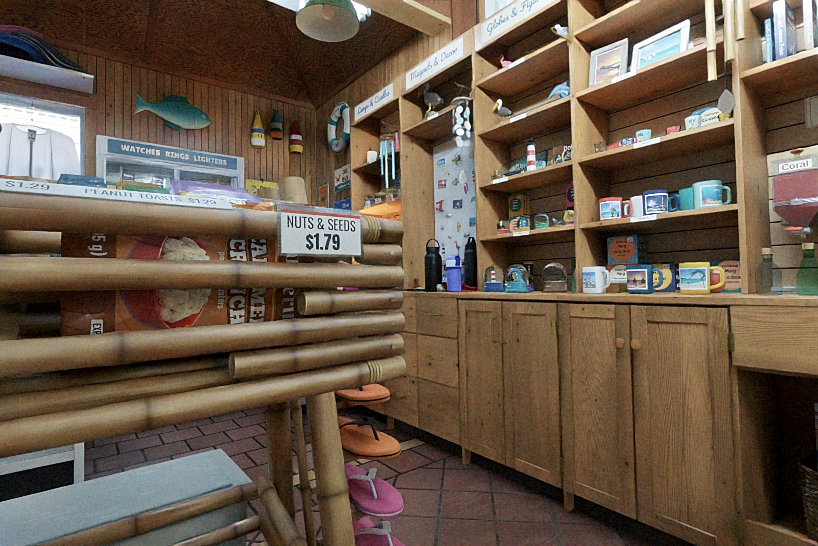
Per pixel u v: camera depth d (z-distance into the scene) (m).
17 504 0.863
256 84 3.763
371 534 0.800
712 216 1.413
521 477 1.780
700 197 1.414
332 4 2.066
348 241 0.476
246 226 0.411
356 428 0.862
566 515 1.547
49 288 0.326
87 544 0.697
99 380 0.398
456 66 2.485
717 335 1.184
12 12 2.760
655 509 1.315
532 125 1.992
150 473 0.995
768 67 1.220
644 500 1.335
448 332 2.048
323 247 0.457
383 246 0.517
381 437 0.808
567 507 1.568
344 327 0.474
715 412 1.187
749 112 1.320
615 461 1.414
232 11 3.155
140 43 3.165
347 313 0.586
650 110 1.711
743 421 1.181
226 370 0.434
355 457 0.775
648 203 1.543
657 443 1.311
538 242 2.127
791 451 1.369
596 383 1.466
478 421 1.900
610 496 1.421
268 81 3.771
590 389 1.484
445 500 1.669
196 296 0.419
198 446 2.280
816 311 1.025
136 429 0.358
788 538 1.079
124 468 2.021
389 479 1.856
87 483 0.963
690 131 1.375
